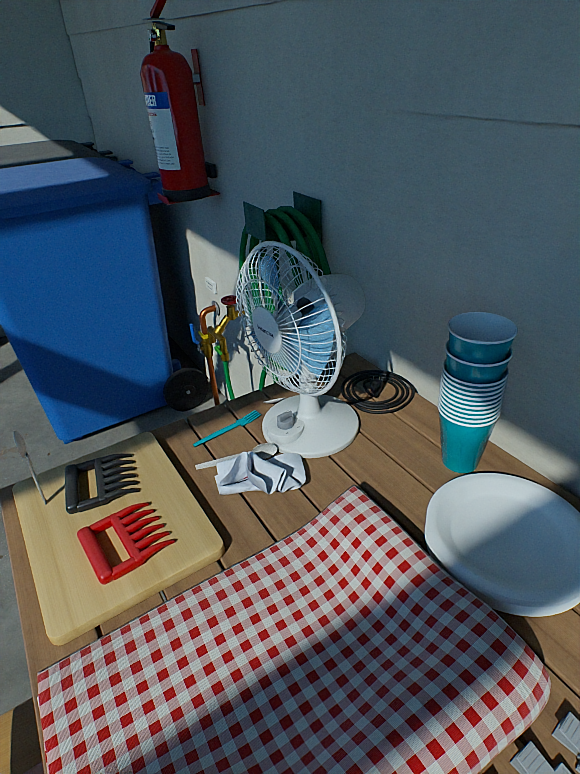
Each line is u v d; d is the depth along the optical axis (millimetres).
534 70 690
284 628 656
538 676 543
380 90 930
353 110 1019
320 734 545
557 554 700
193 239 2045
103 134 2701
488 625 580
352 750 508
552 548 708
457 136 830
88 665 631
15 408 2457
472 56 760
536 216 754
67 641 670
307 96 1115
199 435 1012
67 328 1923
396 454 928
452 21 773
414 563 677
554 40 660
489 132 780
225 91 1418
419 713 517
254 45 1234
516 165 758
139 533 766
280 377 943
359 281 1175
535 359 835
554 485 845
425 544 763
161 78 1423
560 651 626
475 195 832
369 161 1020
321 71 1053
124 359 2111
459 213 869
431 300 996
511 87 723
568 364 788
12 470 2089
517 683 532
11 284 1749
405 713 521
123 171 1867
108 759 549
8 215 1628
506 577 675
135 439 978
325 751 522
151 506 832
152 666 625
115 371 2117
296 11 1069
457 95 799
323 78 1054
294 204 1297
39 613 710
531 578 672
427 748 493
